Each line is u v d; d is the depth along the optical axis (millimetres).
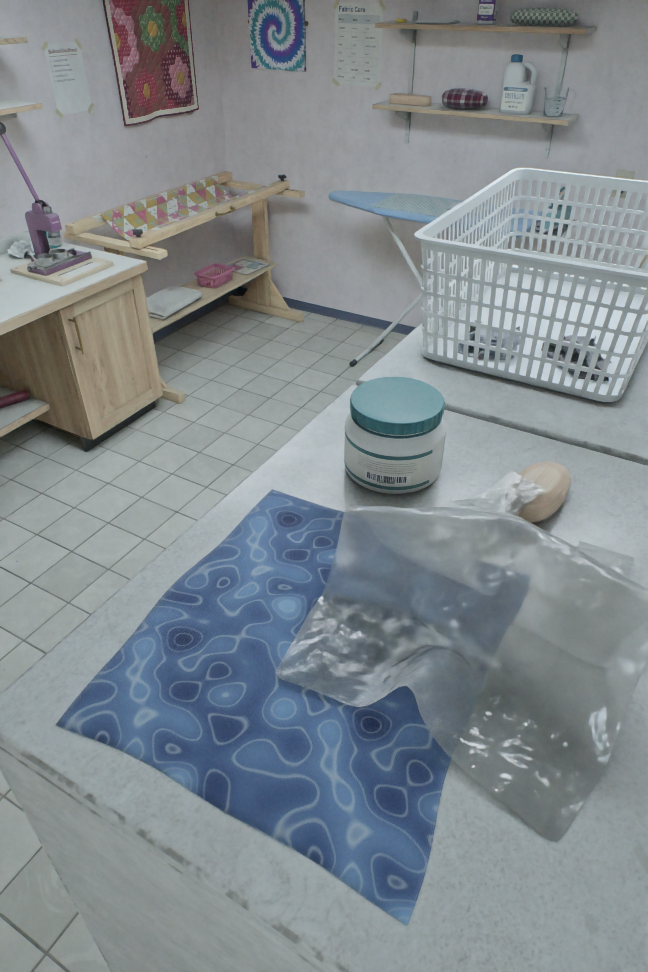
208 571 711
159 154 3796
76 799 539
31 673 610
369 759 541
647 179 3188
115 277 2930
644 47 2938
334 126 3821
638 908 457
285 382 3805
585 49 3047
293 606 672
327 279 4386
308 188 4109
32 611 2444
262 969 518
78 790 525
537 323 962
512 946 439
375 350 4128
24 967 1575
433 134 3571
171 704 582
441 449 809
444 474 849
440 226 1044
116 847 550
